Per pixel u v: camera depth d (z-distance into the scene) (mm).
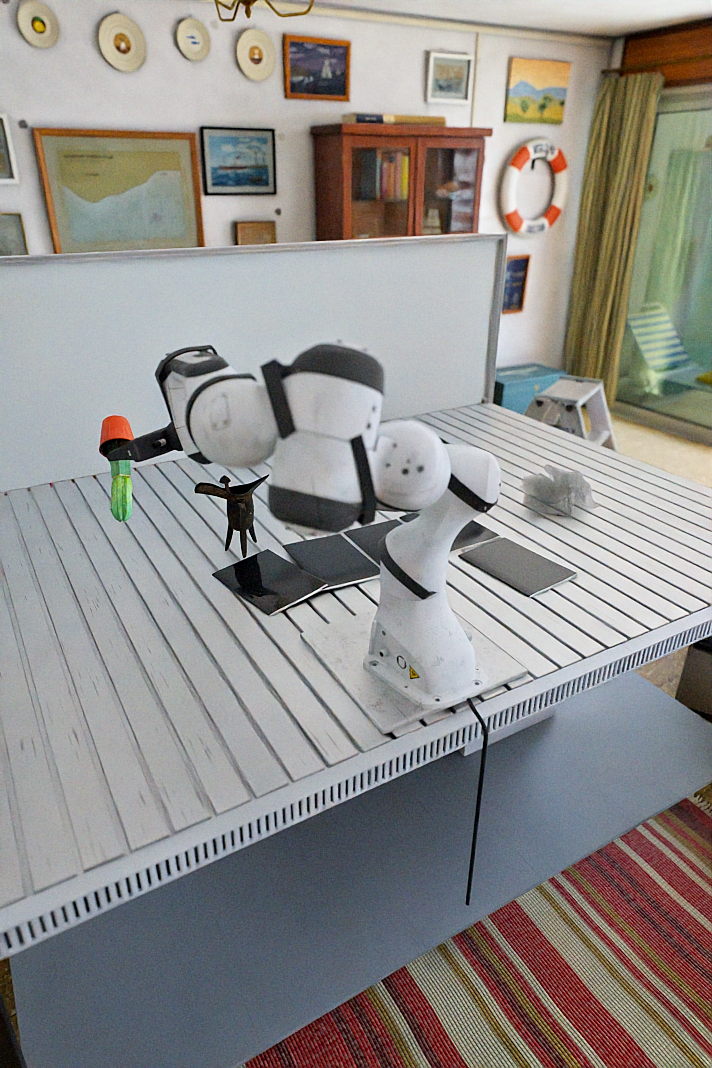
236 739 1075
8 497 1883
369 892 1603
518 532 1698
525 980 1655
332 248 2073
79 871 889
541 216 5018
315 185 4061
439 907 1571
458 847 1709
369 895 1597
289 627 1338
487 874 1644
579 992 1632
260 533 1685
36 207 3429
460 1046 1532
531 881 1629
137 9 3334
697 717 2116
